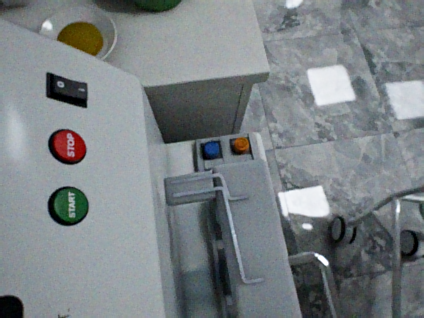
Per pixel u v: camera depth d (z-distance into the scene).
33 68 0.218
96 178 0.231
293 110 1.438
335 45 1.571
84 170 0.225
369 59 1.554
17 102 0.201
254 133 0.524
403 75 1.533
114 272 0.218
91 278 0.203
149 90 0.440
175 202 0.301
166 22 0.465
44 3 0.464
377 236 1.270
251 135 0.508
